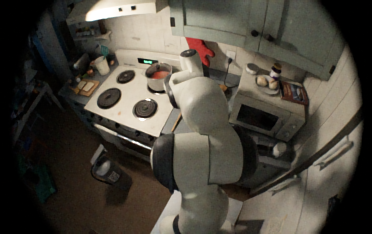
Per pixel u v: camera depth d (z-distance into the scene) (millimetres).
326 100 606
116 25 1212
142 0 570
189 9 654
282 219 609
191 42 1045
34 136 1598
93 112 1205
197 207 261
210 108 304
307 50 559
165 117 1151
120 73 1458
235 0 540
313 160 671
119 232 1376
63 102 2480
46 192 1384
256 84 908
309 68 617
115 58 1554
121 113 1187
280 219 629
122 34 1287
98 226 1387
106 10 630
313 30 462
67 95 1350
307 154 707
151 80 1190
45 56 2105
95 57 1643
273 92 878
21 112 1460
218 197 273
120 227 1416
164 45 1264
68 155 1932
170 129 1090
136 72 1453
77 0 696
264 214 876
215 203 263
